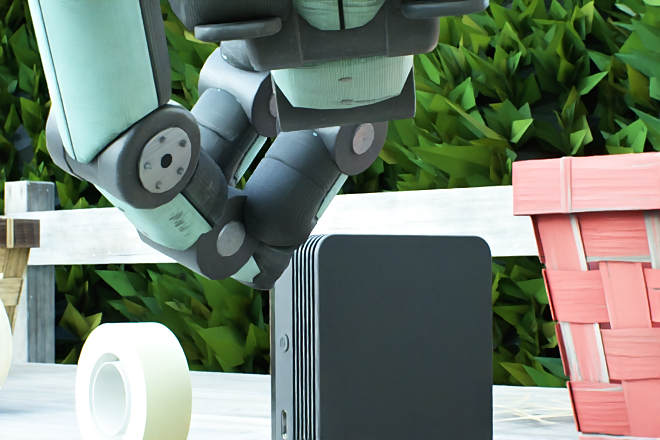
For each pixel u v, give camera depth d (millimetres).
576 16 4278
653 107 4275
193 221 397
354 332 481
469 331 503
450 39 4502
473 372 504
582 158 640
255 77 425
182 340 5264
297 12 231
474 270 505
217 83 432
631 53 4241
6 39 5459
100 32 350
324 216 3491
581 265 657
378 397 485
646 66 3889
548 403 898
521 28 4347
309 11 230
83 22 348
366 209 3411
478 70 4266
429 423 494
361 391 482
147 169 371
